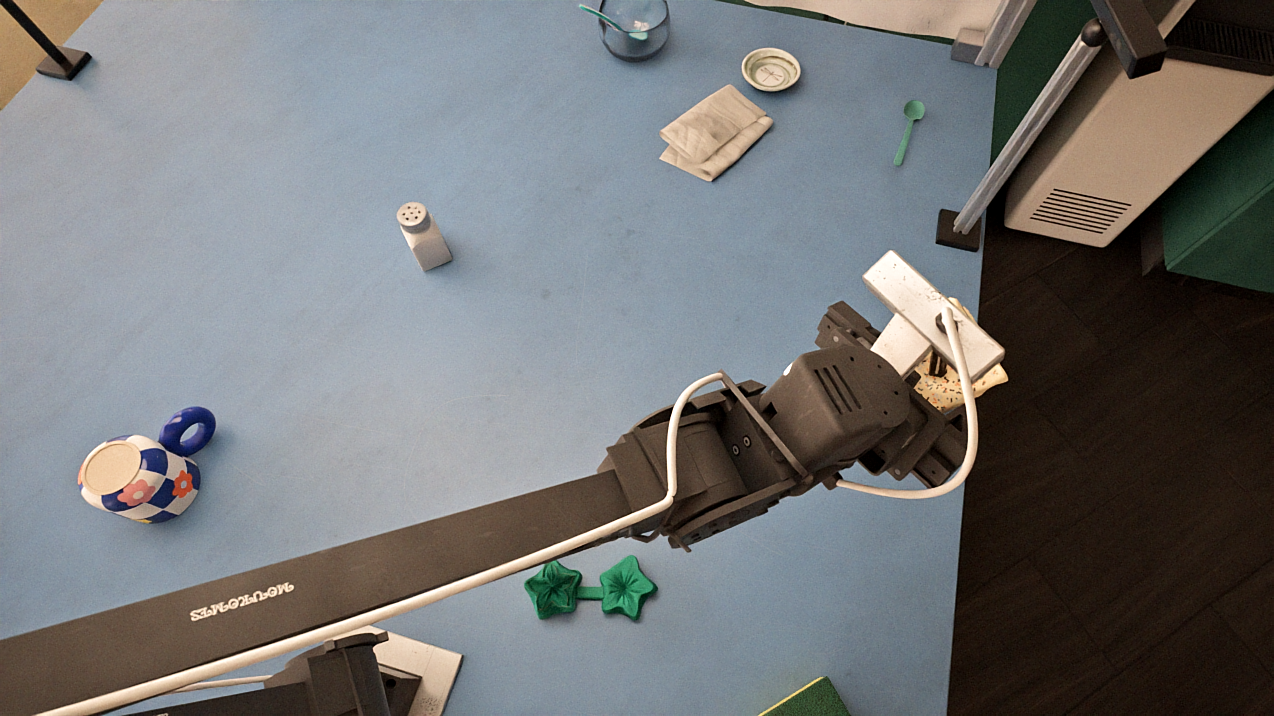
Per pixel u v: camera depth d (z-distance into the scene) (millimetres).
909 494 413
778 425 400
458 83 1105
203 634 270
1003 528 1674
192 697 717
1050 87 738
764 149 1049
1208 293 1973
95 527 793
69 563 775
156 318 914
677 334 908
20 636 249
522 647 740
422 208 877
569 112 1079
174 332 905
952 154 1047
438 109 1080
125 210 991
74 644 254
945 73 1122
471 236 975
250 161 1032
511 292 935
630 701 718
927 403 461
